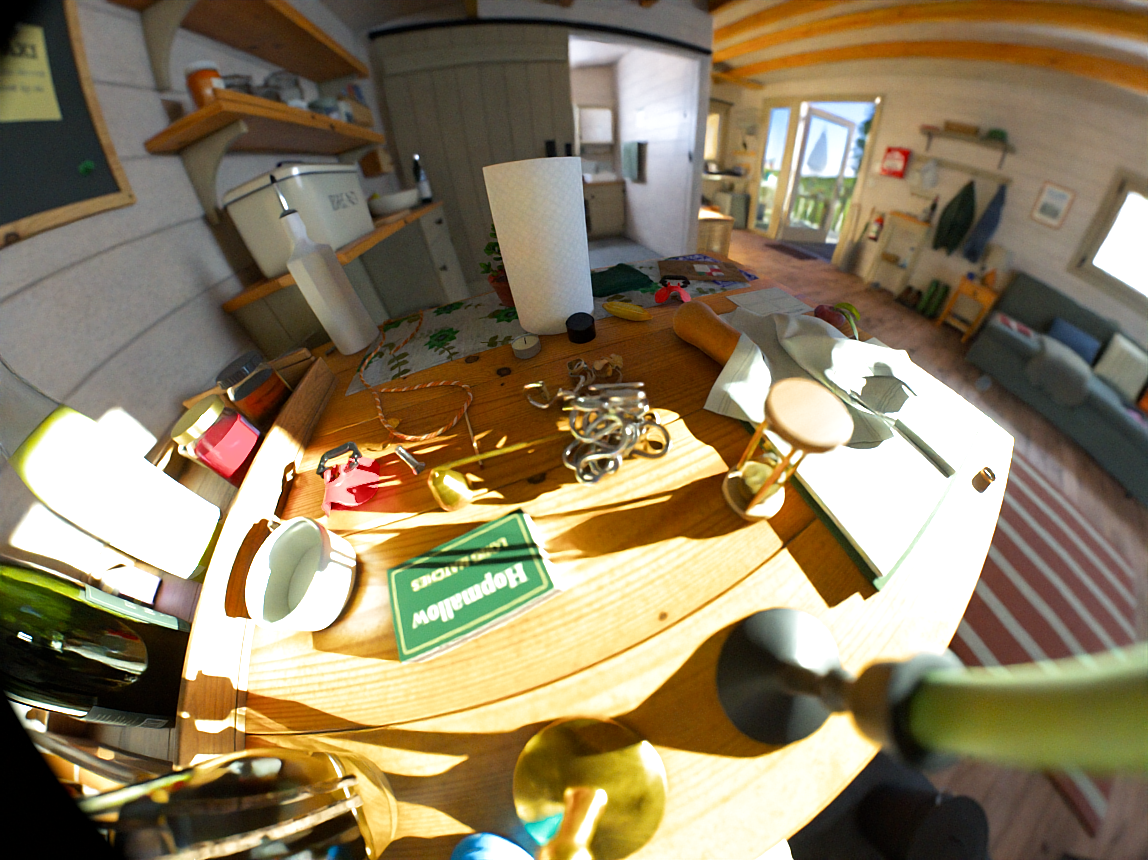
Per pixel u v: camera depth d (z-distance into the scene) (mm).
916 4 671
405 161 1083
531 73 1102
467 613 118
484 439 243
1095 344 787
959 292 1735
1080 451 778
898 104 1697
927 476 191
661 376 318
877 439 228
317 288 267
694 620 137
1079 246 828
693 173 2018
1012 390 1207
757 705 90
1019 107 822
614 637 129
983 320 1768
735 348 286
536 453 235
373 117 873
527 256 303
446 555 142
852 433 235
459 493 185
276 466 156
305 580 108
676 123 1987
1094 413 674
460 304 468
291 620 70
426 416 259
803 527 181
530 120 1278
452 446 233
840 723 77
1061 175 776
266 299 307
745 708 91
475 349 355
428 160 1147
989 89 948
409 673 92
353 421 244
